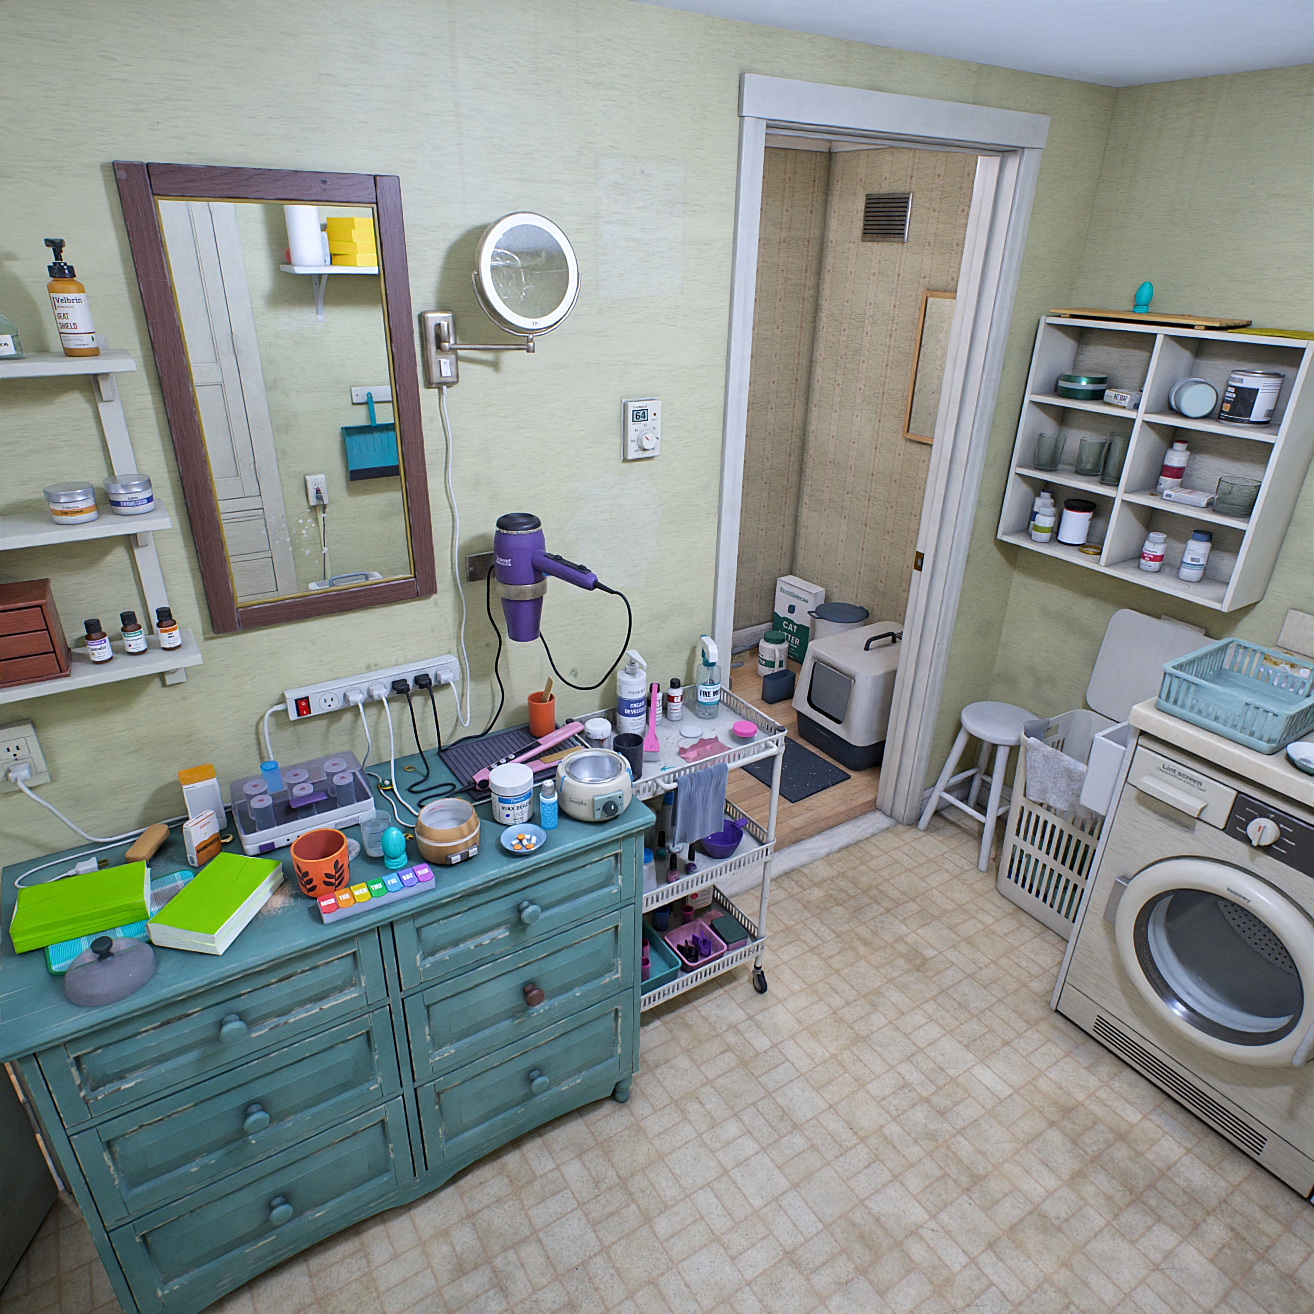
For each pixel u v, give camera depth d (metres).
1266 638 2.262
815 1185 1.887
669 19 1.596
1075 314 2.316
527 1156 1.932
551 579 1.913
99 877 1.432
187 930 1.330
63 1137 1.302
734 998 2.346
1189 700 1.842
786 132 1.864
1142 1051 2.124
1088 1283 1.720
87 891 1.400
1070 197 2.332
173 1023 1.333
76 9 1.174
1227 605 2.153
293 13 1.300
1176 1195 1.883
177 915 1.354
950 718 2.976
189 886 1.416
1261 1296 1.705
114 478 1.346
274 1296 1.669
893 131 1.928
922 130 1.969
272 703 1.682
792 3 1.538
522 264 1.514
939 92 1.977
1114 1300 1.693
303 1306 1.654
